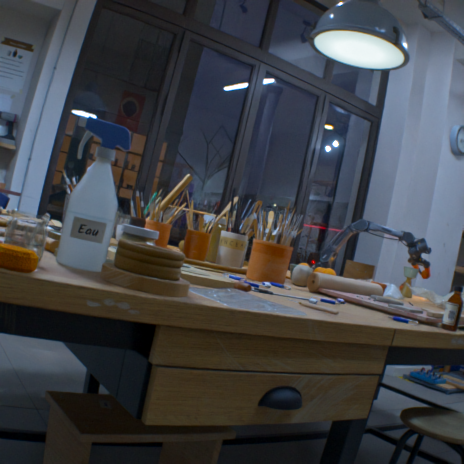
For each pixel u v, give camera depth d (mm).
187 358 831
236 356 881
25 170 3201
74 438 1060
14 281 661
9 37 3302
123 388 865
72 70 3288
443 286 4941
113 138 907
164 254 831
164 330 804
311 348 972
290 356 946
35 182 3246
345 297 1524
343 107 4825
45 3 3118
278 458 2239
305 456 2320
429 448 2674
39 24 3405
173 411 824
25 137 3176
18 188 3189
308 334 947
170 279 845
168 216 1778
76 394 1218
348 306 1406
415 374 4519
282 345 933
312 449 2431
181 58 3892
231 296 1004
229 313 849
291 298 1278
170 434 1120
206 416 859
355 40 2153
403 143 4854
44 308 688
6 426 1851
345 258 5029
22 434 1497
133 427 1106
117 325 823
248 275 1645
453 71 4742
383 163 4993
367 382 1071
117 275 812
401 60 2235
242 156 4275
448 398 4059
